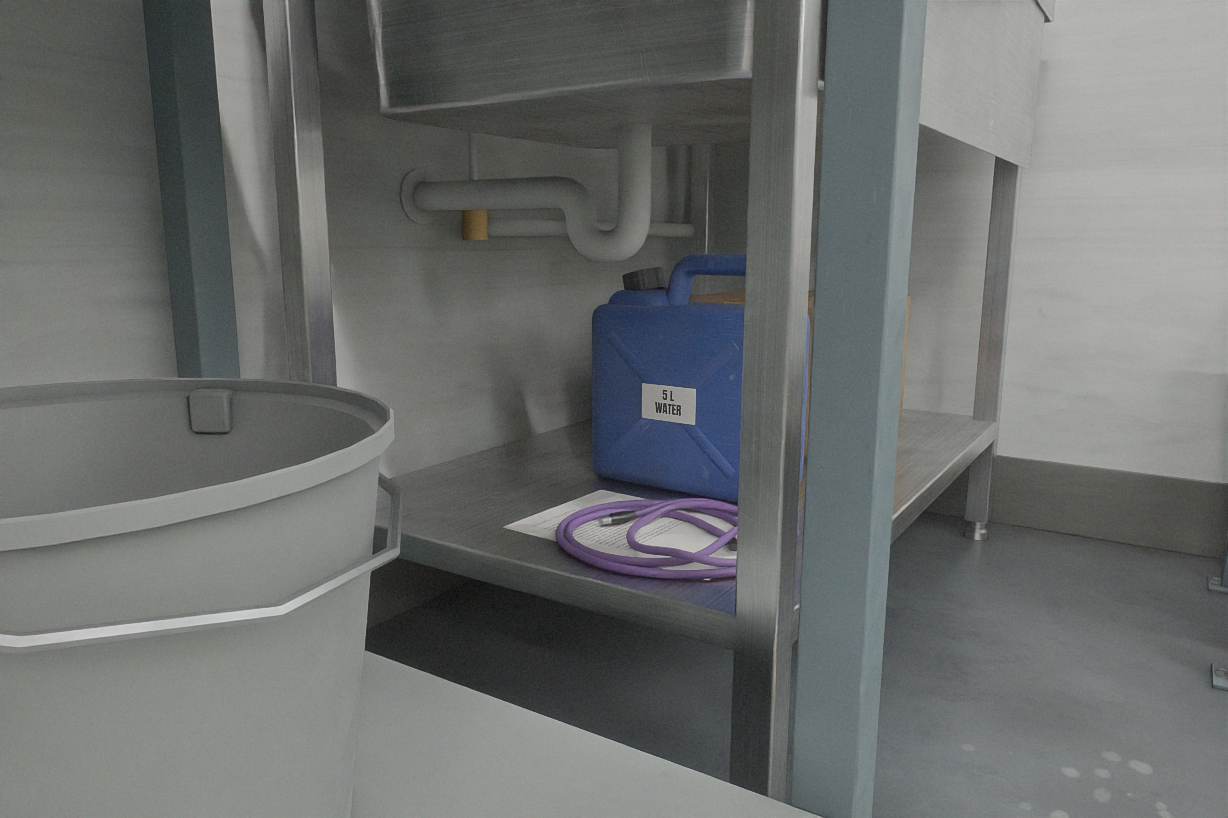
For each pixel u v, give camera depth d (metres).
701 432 0.966
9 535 0.256
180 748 0.309
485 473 1.091
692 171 1.619
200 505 0.286
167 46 0.747
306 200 0.886
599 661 1.032
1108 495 1.435
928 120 0.806
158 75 0.761
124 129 0.805
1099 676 0.999
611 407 1.031
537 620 1.142
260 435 0.504
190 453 0.510
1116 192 1.368
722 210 1.731
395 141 1.076
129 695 0.293
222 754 0.323
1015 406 1.497
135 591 0.284
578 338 1.449
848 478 0.481
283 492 0.311
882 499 0.488
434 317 1.165
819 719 0.514
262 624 0.324
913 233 1.542
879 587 0.503
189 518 0.284
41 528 0.259
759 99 0.604
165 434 0.508
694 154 1.611
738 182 1.703
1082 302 1.417
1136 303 1.377
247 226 0.920
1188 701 0.945
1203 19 1.275
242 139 0.905
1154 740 0.872
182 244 0.782
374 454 0.364
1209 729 0.892
